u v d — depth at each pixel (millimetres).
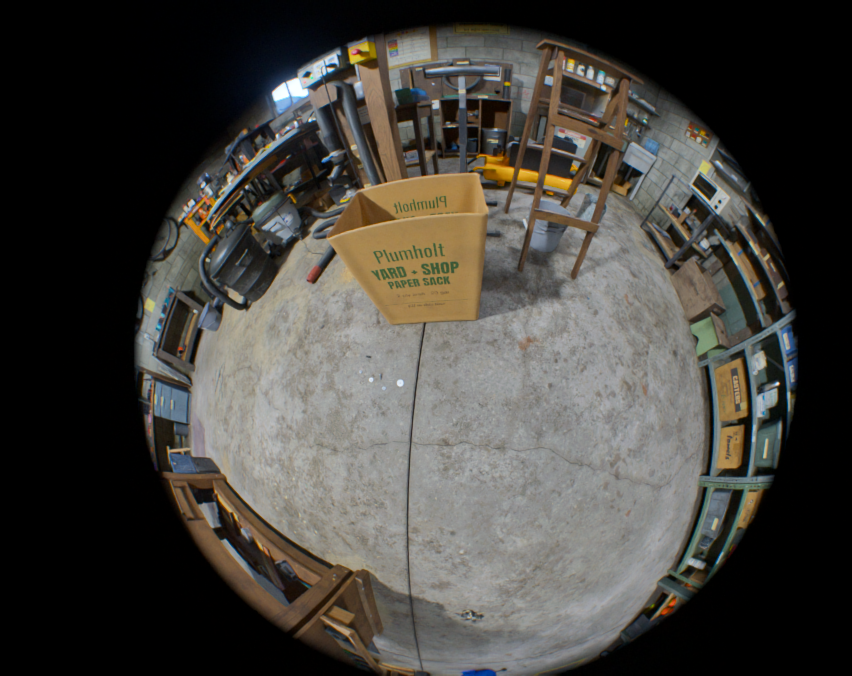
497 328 833
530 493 614
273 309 914
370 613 263
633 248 1080
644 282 958
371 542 523
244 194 546
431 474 646
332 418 707
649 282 963
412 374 771
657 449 619
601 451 651
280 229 902
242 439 619
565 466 642
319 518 537
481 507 601
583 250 767
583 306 873
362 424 704
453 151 1502
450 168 1453
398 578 453
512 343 810
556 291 899
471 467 656
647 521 477
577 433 684
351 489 609
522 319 846
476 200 537
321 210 1287
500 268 943
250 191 632
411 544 535
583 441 671
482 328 833
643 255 1064
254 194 707
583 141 916
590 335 822
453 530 566
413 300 671
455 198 528
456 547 536
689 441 597
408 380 764
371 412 721
